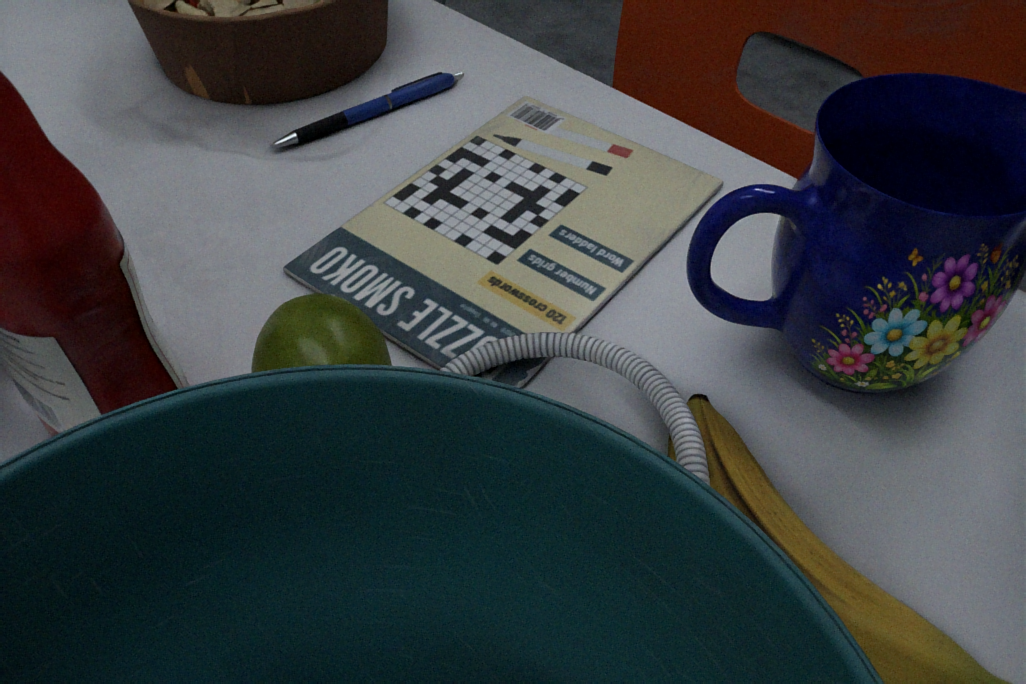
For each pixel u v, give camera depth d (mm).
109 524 252
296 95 555
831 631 201
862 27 688
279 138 530
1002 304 333
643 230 464
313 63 542
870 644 278
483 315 420
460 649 284
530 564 272
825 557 304
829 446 374
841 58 709
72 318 282
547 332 392
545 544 266
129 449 247
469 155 510
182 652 273
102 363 305
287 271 443
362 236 460
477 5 2182
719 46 778
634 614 254
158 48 544
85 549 250
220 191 494
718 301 374
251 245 463
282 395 254
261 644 282
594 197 483
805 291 351
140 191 495
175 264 453
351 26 543
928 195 394
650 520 239
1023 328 421
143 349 319
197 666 275
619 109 552
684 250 460
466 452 261
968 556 338
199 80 546
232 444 258
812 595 206
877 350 345
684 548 234
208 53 523
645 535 242
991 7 612
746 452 341
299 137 519
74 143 527
